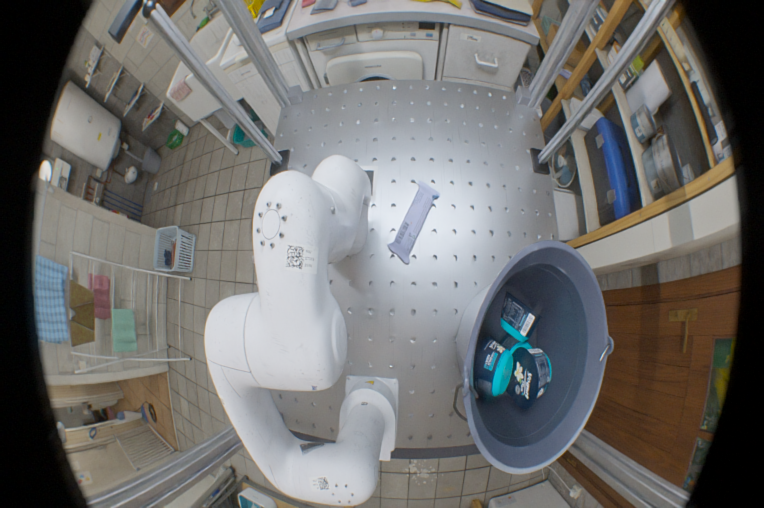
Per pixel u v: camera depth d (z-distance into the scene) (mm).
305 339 165
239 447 360
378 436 343
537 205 525
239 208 1564
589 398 262
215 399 1404
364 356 520
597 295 277
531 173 536
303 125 608
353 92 607
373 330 526
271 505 1131
